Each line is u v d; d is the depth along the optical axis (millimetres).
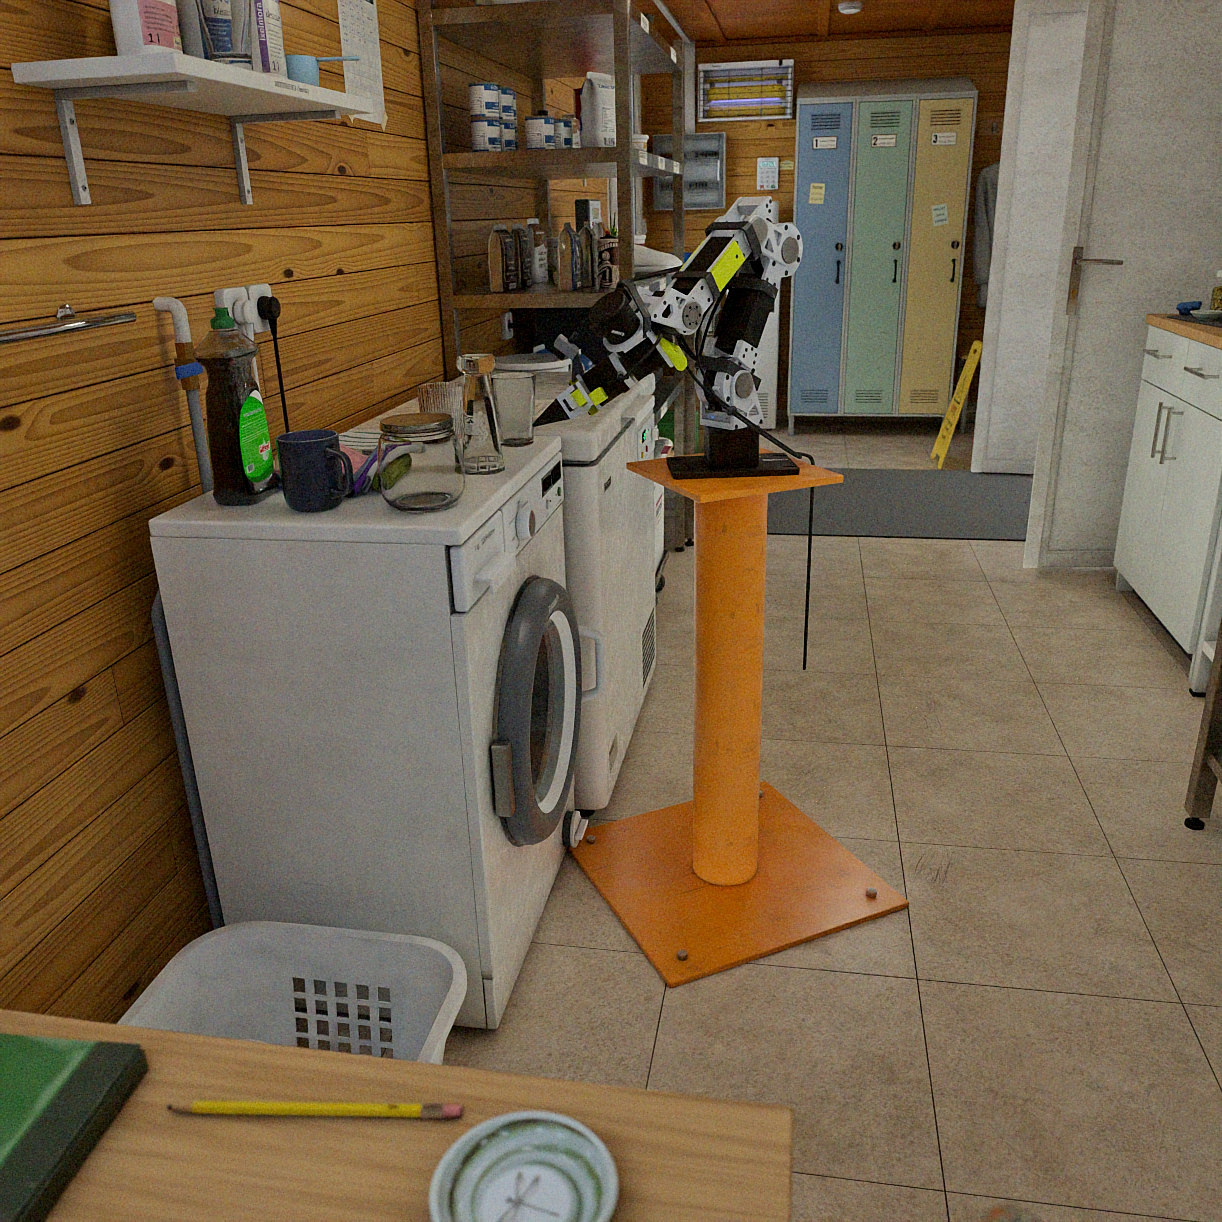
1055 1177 1401
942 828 2200
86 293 1400
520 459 1732
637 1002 1739
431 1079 633
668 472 1768
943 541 4071
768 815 2243
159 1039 669
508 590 1616
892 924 1910
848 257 5628
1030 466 4960
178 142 1588
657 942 1862
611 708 2235
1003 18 5300
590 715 2143
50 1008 1386
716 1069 1598
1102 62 3124
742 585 1794
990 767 2432
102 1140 595
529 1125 575
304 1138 594
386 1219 544
